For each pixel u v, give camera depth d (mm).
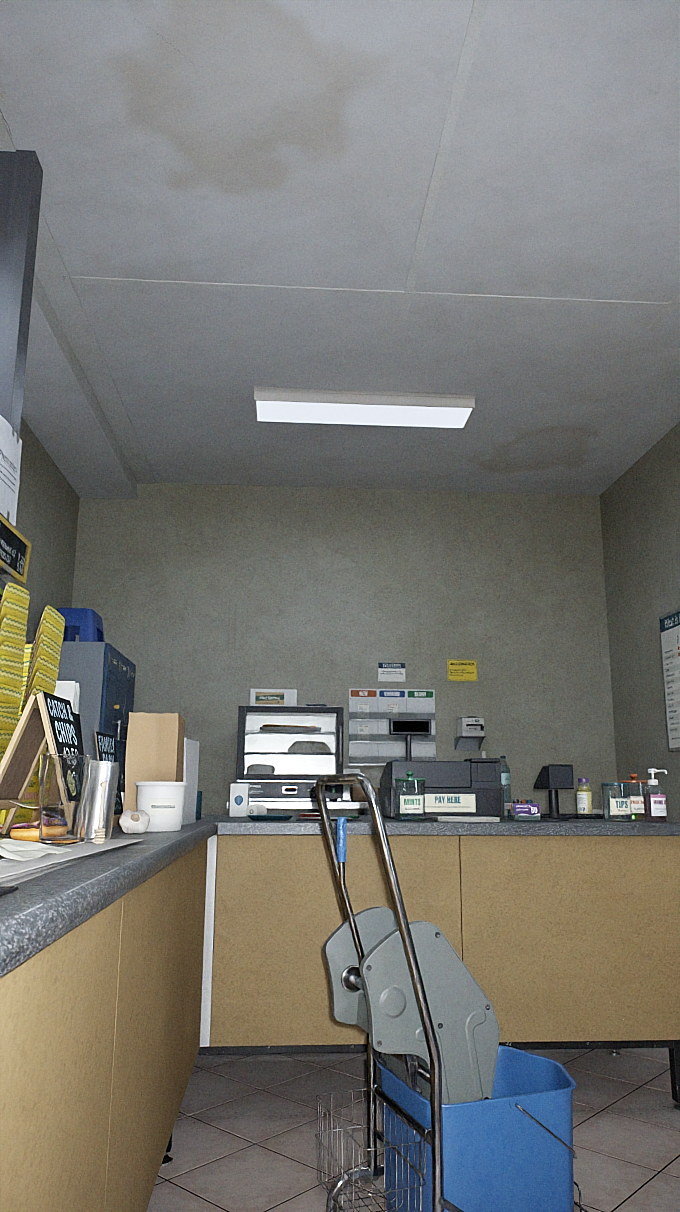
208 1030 2554
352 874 2675
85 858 1265
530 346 4146
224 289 3675
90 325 3979
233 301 3775
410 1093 1647
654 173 2981
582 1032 2625
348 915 1709
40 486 5025
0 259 2793
